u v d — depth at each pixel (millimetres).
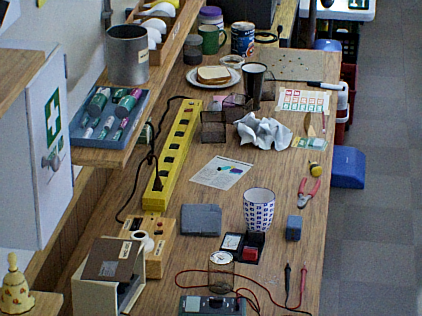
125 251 2298
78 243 2568
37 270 2230
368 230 4320
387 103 5488
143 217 2571
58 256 2406
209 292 2384
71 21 2361
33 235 1835
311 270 2471
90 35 2546
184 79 3513
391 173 4778
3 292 1676
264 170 2927
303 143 3082
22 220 1823
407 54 6130
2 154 1762
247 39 3663
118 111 2178
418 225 4361
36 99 1737
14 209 1814
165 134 3129
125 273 2220
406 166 4842
